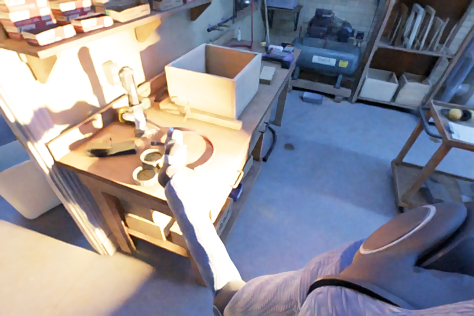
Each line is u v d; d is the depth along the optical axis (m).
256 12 3.151
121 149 1.103
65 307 1.415
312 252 1.748
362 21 3.271
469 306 0.102
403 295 0.166
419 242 0.200
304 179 2.291
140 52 1.430
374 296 0.172
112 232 1.538
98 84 1.221
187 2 1.392
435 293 0.163
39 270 1.560
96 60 1.174
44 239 1.717
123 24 1.013
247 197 1.924
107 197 1.287
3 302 1.417
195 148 1.183
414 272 0.181
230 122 1.301
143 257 1.657
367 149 2.687
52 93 1.023
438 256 0.185
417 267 0.185
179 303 1.461
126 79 1.019
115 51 1.263
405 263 0.190
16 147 1.749
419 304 0.159
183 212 0.724
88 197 1.342
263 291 0.458
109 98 1.309
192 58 1.489
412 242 0.204
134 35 1.353
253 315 0.467
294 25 3.485
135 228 1.537
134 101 1.099
